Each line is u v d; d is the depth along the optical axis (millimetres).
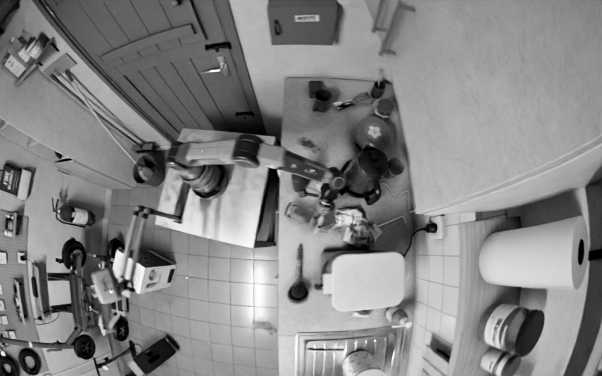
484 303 306
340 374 754
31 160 800
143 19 606
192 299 1651
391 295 561
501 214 412
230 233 1035
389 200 949
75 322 916
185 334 1561
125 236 1781
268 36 849
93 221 1440
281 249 901
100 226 1686
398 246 897
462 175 239
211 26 759
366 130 952
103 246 1689
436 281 697
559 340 128
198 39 802
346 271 582
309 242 908
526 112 122
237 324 1605
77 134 1072
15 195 632
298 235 915
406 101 391
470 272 325
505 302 301
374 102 1078
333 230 919
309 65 1045
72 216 1179
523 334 171
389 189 956
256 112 1464
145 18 605
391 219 927
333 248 901
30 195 801
